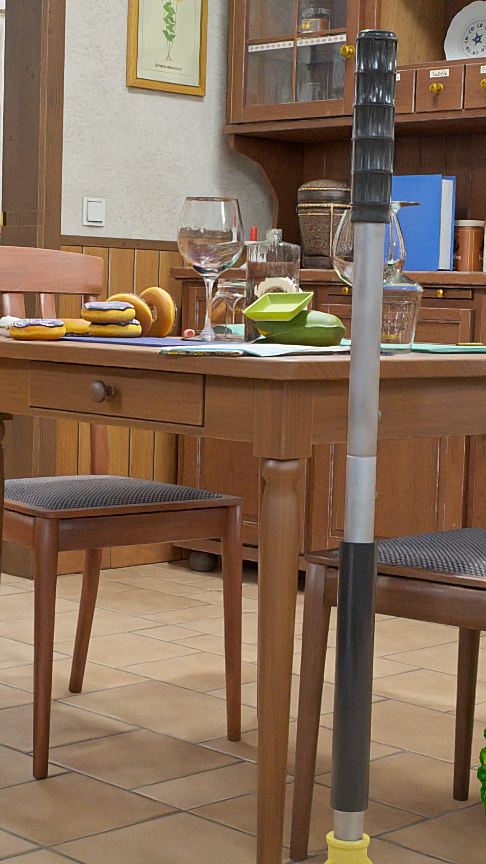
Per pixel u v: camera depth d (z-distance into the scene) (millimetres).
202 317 4830
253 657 3814
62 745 3041
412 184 4526
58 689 3456
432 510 4239
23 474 4736
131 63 4828
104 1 4770
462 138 4735
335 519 4486
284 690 2281
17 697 3377
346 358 2301
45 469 4737
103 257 4836
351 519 1804
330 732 3181
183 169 5035
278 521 2254
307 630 2422
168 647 3893
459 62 4339
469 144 4719
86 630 3389
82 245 4776
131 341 2600
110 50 4800
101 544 2876
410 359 2355
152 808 2682
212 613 4320
